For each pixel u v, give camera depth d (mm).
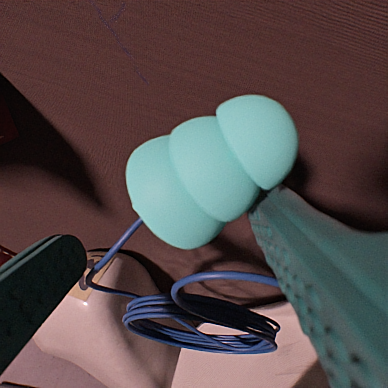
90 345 131
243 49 66
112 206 133
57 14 67
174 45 68
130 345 142
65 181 124
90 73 79
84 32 70
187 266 175
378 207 101
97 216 144
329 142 83
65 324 129
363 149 83
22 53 77
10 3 67
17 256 53
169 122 87
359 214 106
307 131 81
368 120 75
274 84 72
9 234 185
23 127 101
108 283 135
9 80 86
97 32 69
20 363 667
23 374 657
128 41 70
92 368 158
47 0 65
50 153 110
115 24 67
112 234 157
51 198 138
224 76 72
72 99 87
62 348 149
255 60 68
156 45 69
